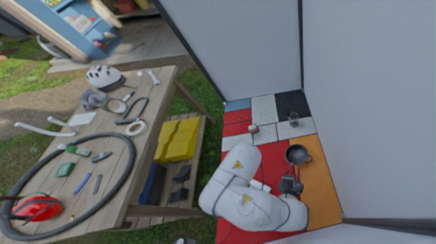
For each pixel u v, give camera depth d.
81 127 0.990
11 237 0.656
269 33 0.726
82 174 0.824
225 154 0.829
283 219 0.351
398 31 0.196
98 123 1.004
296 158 0.792
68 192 0.776
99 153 0.888
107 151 0.893
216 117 1.994
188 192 1.249
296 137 0.873
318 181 0.741
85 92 1.057
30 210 0.645
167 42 2.985
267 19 0.675
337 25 0.362
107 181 0.800
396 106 0.226
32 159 1.736
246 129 0.910
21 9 2.042
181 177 1.280
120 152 0.887
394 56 0.210
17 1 1.996
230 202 0.263
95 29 2.851
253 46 0.761
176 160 1.434
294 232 0.635
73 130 0.929
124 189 0.777
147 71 1.255
